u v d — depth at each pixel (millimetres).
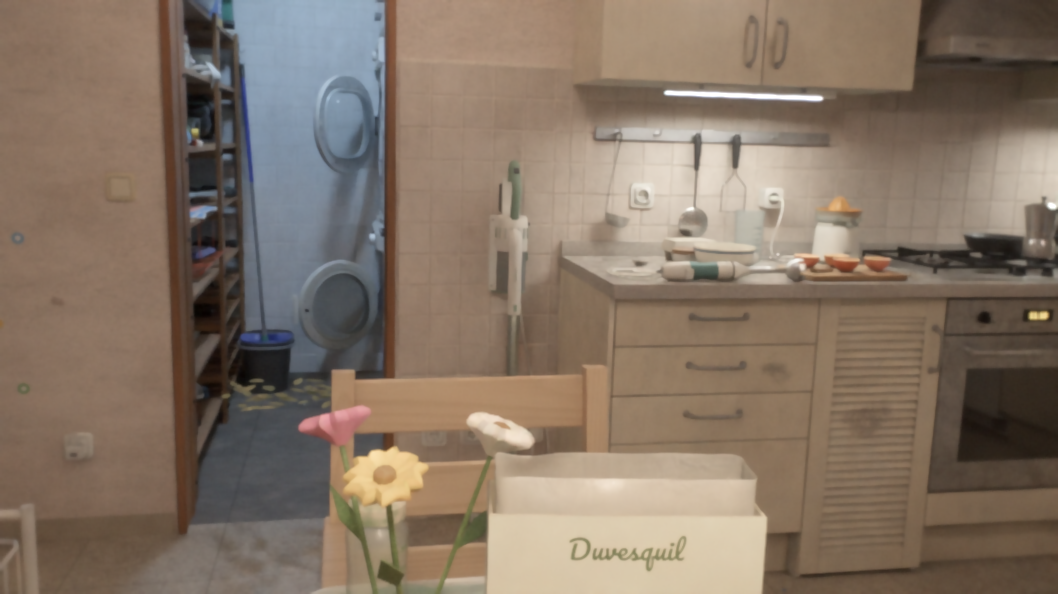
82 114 2707
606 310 2530
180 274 2866
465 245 2988
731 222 3149
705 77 2704
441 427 1306
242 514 3123
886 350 2700
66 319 2794
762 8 2702
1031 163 3328
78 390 2835
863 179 3216
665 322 2542
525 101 2948
